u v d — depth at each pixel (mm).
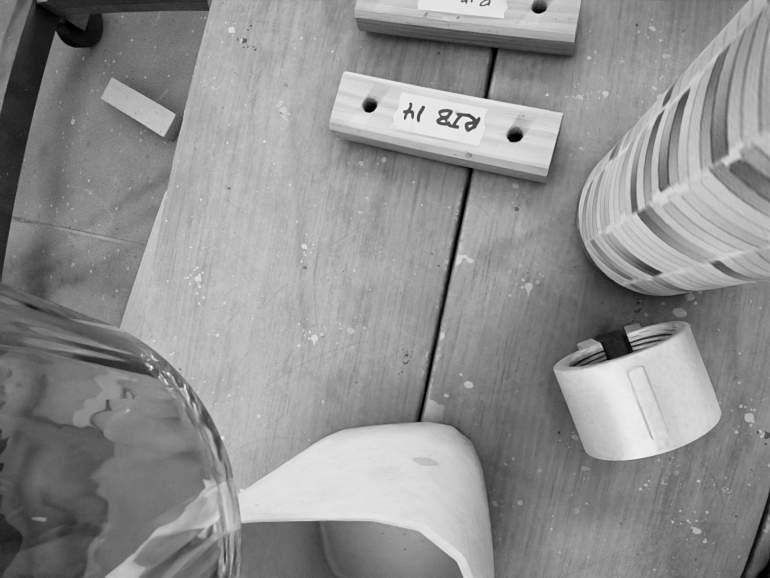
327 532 273
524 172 237
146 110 1212
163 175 1248
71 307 1313
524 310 254
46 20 1104
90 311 1296
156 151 1254
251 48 292
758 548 226
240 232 291
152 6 1030
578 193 249
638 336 213
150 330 305
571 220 249
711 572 230
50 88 1351
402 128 246
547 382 251
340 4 279
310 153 282
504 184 257
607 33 246
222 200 294
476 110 239
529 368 253
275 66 288
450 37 255
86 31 1252
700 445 233
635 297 242
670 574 235
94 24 1272
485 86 262
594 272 246
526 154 233
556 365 209
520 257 255
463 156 243
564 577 247
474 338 259
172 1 940
